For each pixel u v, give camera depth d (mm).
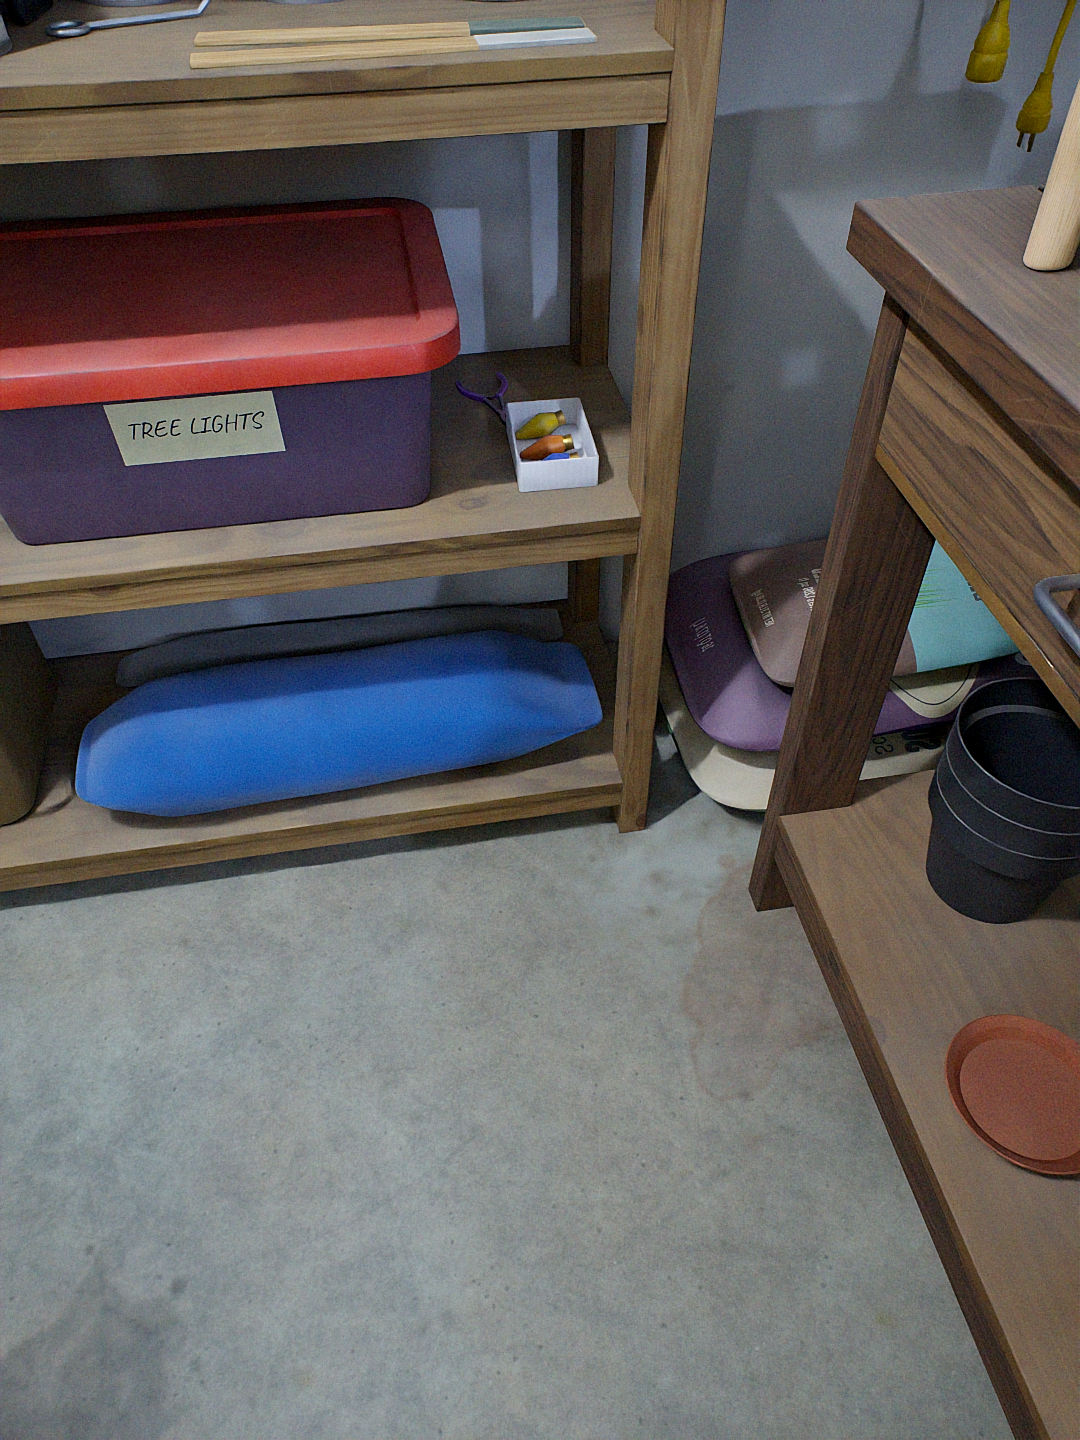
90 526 1026
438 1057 1207
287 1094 1179
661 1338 1002
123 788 1235
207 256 1061
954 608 1323
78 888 1385
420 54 764
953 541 753
